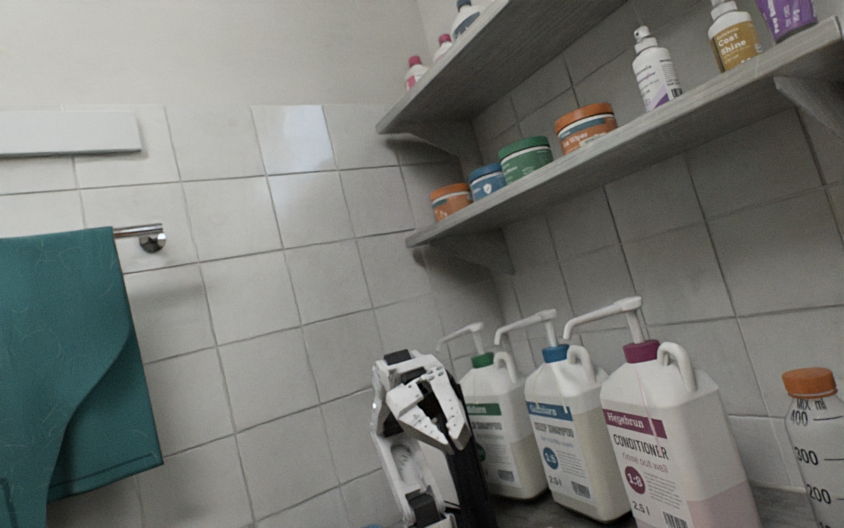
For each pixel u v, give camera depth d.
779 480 0.707
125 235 0.731
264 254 0.910
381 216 1.051
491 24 0.738
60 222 0.764
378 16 1.174
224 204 0.894
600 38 0.826
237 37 0.984
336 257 0.979
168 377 0.791
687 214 0.753
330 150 1.024
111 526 0.715
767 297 0.680
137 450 0.696
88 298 0.683
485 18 0.734
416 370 0.530
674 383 0.584
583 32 0.839
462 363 1.072
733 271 0.711
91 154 0.806
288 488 0.844
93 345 0.678
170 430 0.777
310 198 0.979
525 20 0.752
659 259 0.804
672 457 0.571
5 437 0.612
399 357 0.565
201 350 0.827
